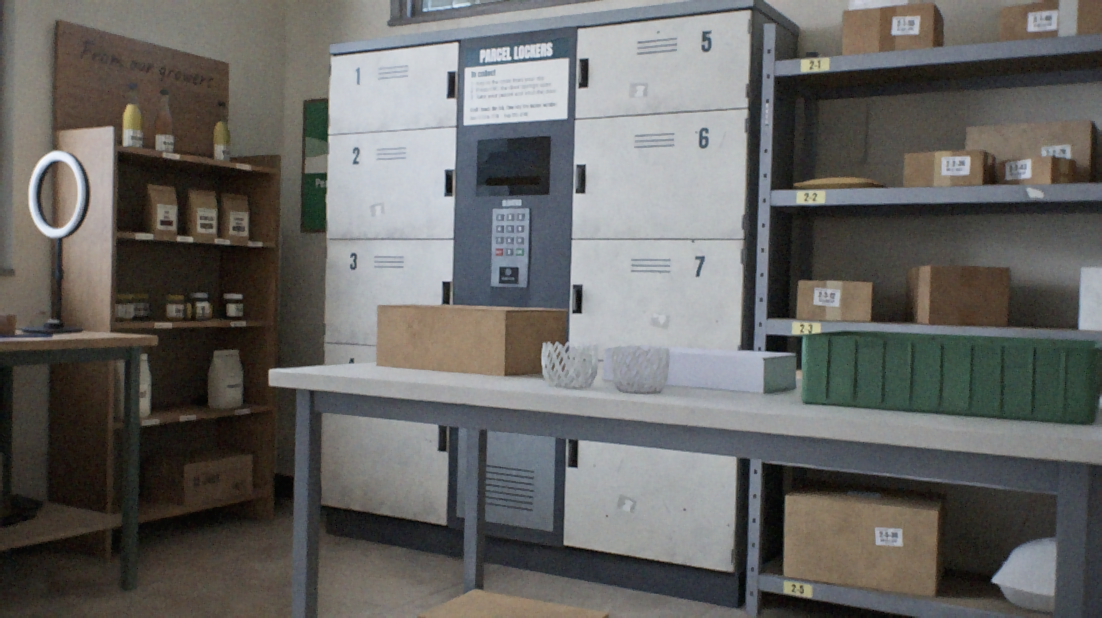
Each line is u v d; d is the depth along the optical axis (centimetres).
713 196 332.7
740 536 333.8
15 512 342.9
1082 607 132.4
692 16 337.8
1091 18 283.5
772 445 153.3
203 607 320.8
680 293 338.5
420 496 390.8
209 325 409.9
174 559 374.7
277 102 482.7
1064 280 325.4
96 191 374.3
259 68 472.6
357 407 192.0
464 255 380.3
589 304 354.9
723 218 331.1
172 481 410.0
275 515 449.3
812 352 160.8
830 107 360.9
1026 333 288.1
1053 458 131.2
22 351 302.8
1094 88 320.9
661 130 341.4
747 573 328.1
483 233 376.2
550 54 361.8
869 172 354.6
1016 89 331.7
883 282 352.5
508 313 196.8
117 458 413.5
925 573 306.9
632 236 346.8
